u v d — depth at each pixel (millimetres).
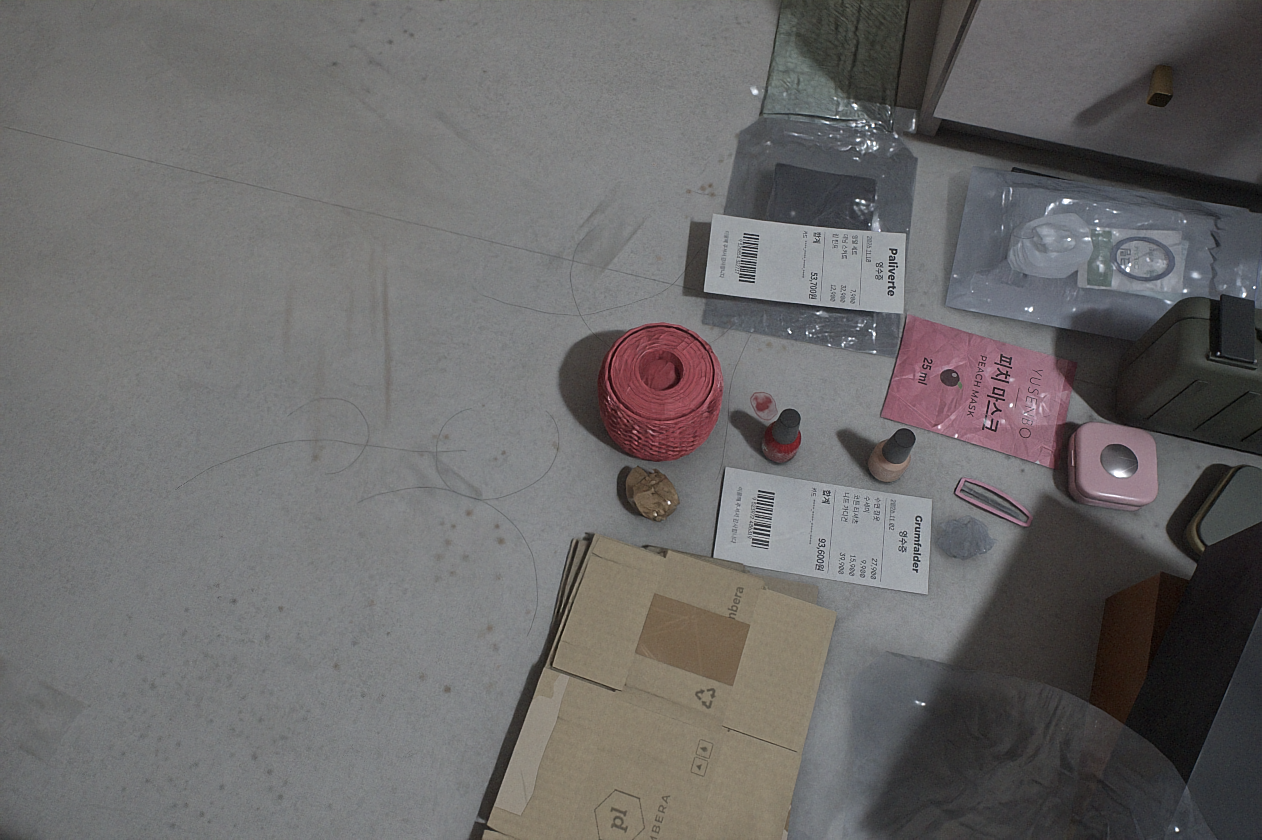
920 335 828
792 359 825
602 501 776
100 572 757
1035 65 762
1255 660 531
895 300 805
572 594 732
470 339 836
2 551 765
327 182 903
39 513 777
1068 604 740
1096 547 757
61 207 894
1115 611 719
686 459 790
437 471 788
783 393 812
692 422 726
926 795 687
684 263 864
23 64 963
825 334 834
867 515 768
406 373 823
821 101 927
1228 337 682
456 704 715
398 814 686
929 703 712
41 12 990
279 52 966
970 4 773
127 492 783
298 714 713
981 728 705
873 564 752
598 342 833
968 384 808
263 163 912
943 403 802
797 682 701
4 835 683
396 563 758
